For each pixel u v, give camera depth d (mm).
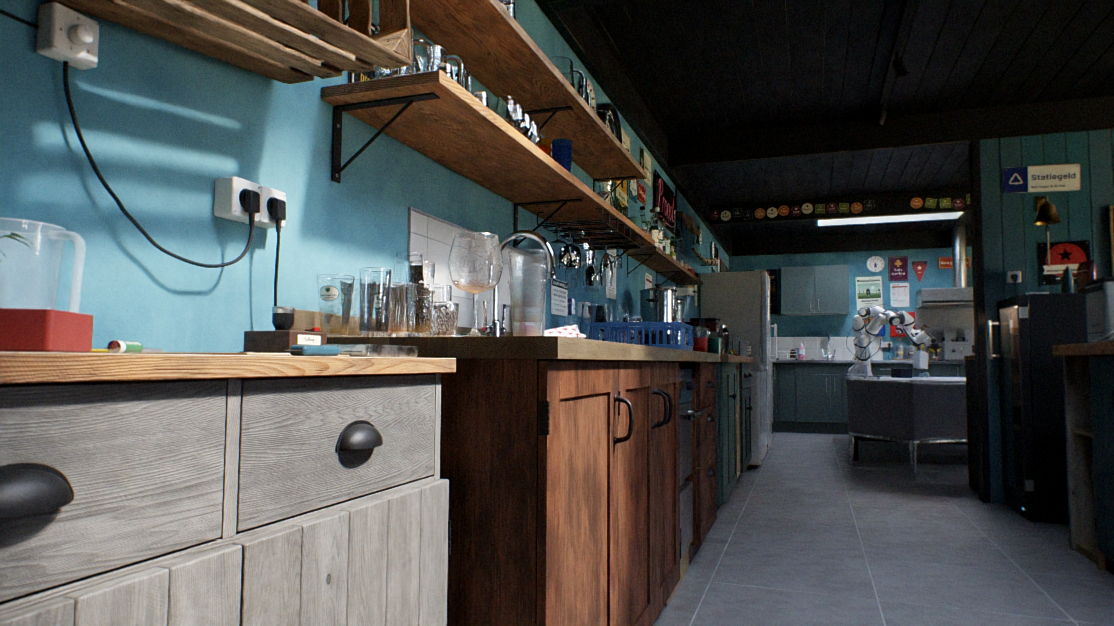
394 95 1565
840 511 4166
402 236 1907
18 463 590
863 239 9096
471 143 1906
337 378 993
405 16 1341
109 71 1111
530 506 1258
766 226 8643
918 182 6500
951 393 5408
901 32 3500
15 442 590
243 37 1171
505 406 1286
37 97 1006
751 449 5771
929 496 4659
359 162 1729
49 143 1021
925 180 6428
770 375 7185
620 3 3298
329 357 943
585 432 1498
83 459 645
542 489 1255
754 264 9579
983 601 2598
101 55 1099
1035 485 3913
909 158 5764
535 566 1248
